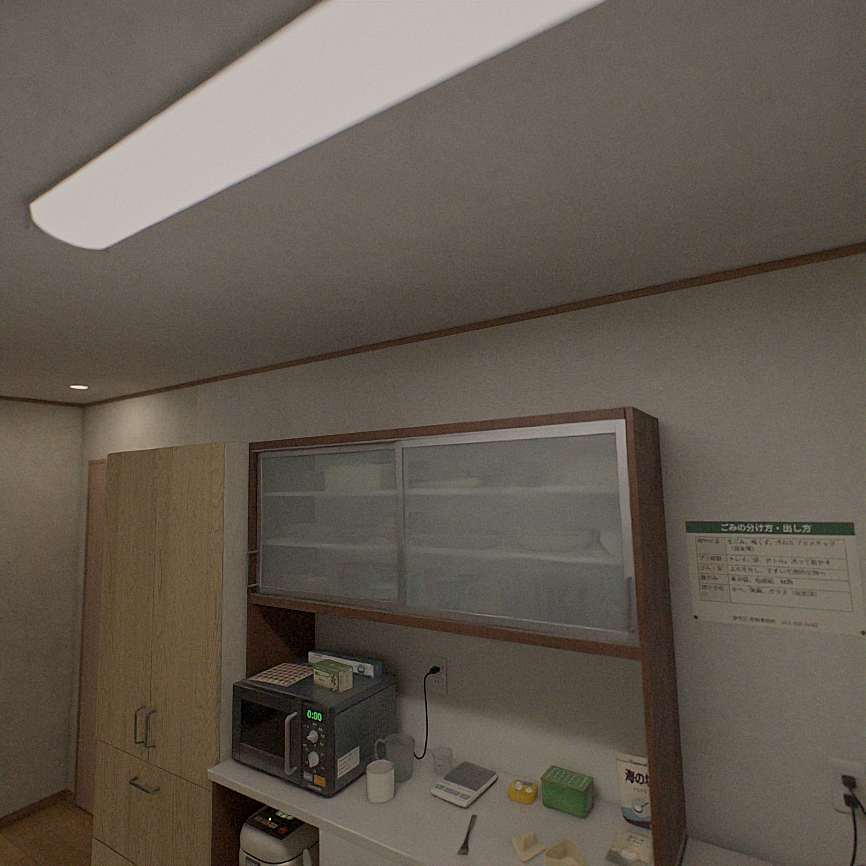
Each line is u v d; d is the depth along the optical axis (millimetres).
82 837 2835
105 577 2266
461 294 1625
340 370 2267
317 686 1781
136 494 2187
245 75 697
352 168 966
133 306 1657
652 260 1408
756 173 1015
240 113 736
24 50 691
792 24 681
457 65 661
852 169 1010
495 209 1124
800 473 1373
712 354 1504
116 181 896
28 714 3079
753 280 1464
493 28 600
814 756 1313
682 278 1541
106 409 3301
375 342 2146
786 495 1386
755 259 1419
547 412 1755
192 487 1985
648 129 879
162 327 1877
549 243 1292
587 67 744
